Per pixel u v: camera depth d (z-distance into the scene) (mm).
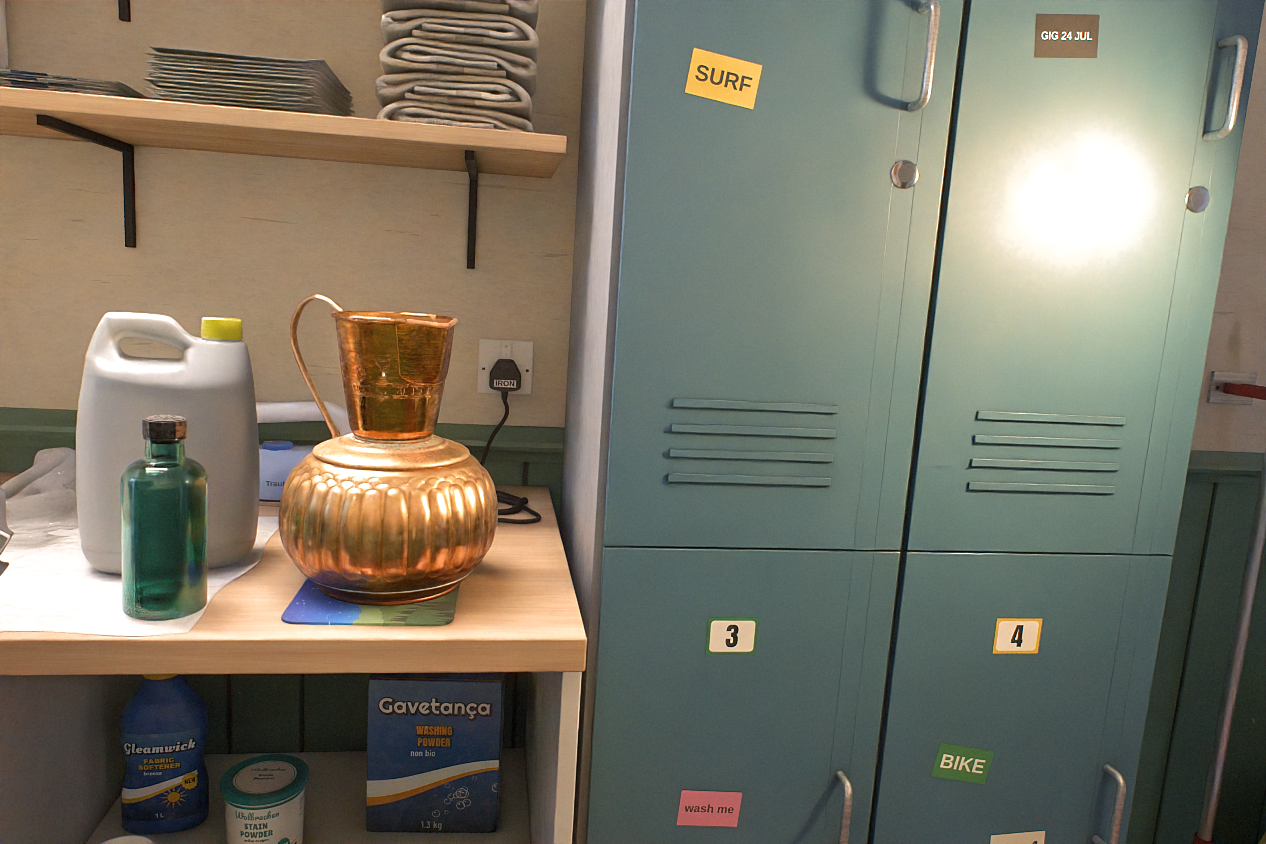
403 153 1199
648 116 916
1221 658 1738
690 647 1021
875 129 953
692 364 966
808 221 959
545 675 1124
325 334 1389
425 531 869
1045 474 1052
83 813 1209
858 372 996
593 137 1163
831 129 946
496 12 1144
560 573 1048
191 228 1335
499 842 1274
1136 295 1030
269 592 932
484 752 1271
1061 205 999
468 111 1146
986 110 968
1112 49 977
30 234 1304
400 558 864
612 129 971
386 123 1069
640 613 1005
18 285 1313
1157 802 1772
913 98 954
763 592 1023
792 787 1071
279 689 1472
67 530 1091
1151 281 1030
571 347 1368
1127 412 1054
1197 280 1039
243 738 1477
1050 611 1083
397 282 1392
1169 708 1739
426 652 844
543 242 1414
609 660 1009
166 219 1328
